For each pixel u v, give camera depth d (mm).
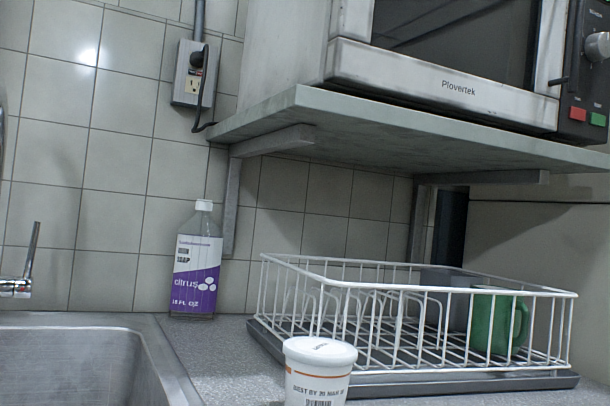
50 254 845
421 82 619
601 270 846
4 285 749
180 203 934
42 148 837
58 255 850
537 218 977
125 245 895
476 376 722
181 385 566
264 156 1002
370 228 1110
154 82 910
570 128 740
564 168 808
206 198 954
